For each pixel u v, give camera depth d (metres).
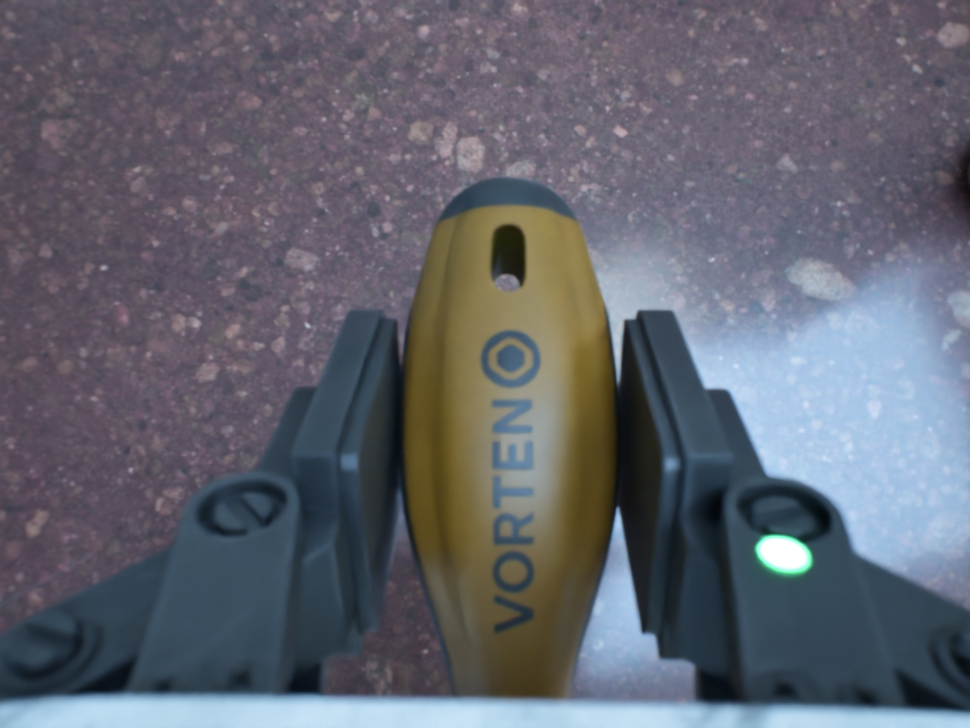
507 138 0.291
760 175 0.285
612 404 0.117
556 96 0.293
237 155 0.294
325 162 0.292
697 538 0.087
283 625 0.070
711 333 0.276
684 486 0.089
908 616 0.077
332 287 0.284
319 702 0.056
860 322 0.275
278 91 0.298
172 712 0.055
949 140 0.285
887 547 0.261
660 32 0.296
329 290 0.284
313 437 0.091
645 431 0.102
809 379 0.272
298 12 0.303
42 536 0.272
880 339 0.273
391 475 0.117
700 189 0.285
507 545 0.108
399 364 0.126
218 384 0.279
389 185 0.290
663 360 0.106
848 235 0.280
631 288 0.280
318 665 0.093
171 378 0.280
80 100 0.300
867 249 0.279
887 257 0.278
